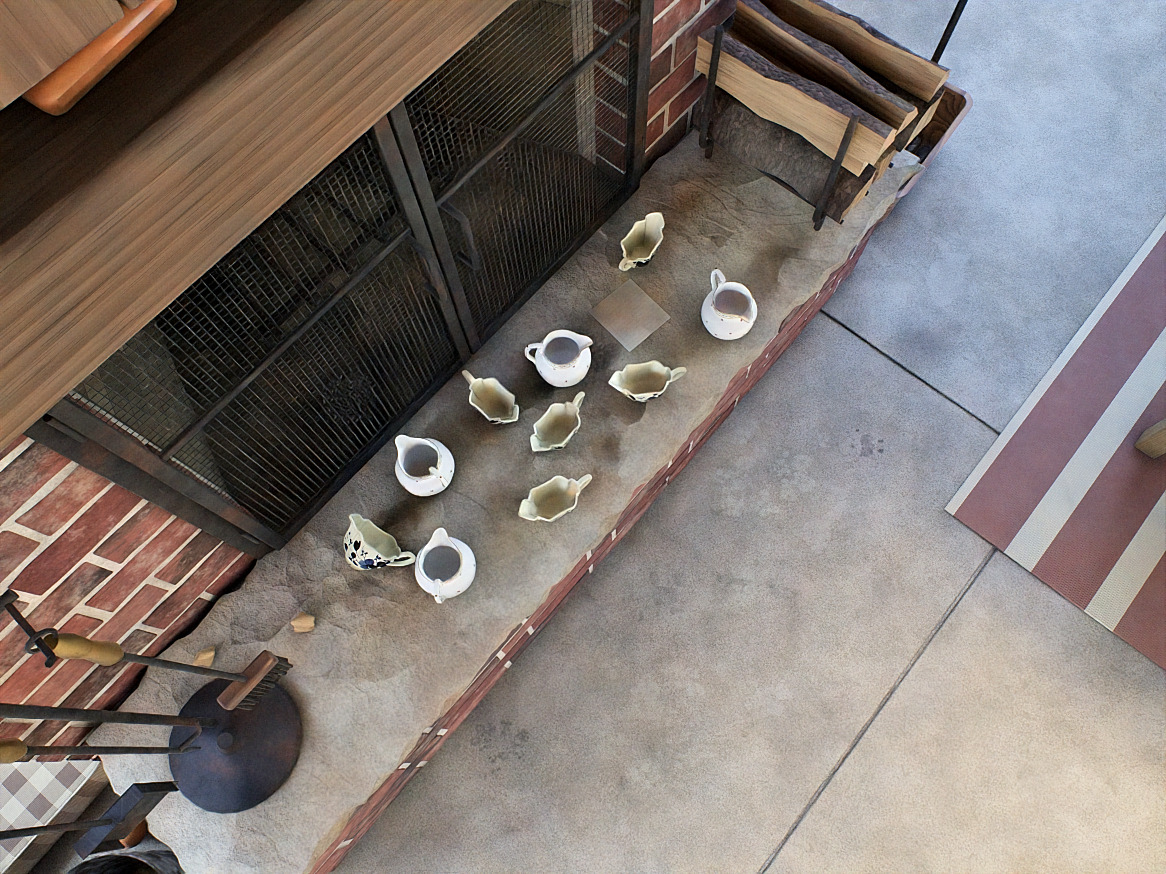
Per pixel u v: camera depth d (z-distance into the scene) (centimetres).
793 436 189.0
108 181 51.0
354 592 137.8
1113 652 171.0
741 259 156.8
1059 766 164.1
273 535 134.6
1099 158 211.7
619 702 170.8
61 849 164.7
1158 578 175.3
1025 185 209.6
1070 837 159.8
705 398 147.6
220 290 158.1
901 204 208.9
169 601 127.9
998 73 221.7
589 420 146.8
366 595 137.6
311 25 55.4
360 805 139.7
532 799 165.1
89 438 88.8
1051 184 209.5
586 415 147.1
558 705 171.0
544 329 153.1
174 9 54.5
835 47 144.2
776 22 140.7
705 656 173.3
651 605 177.2
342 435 147.3
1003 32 226.3
